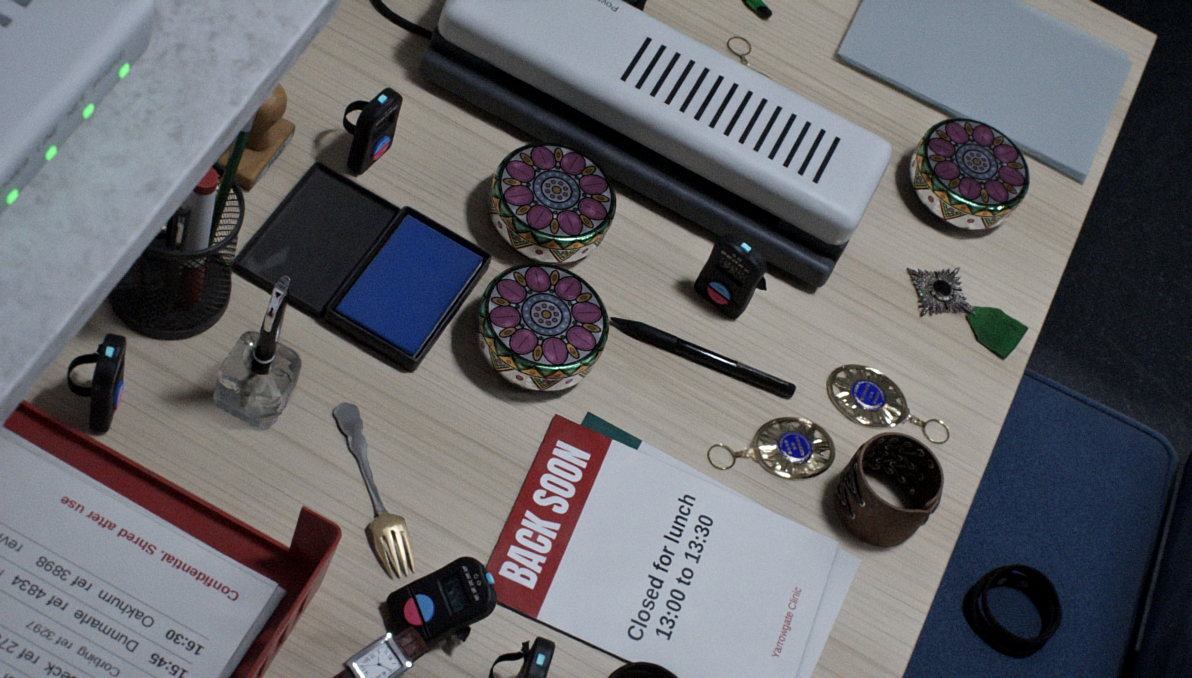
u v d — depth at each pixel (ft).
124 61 2.438
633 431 4.456
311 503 4.167
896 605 4.366
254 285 4.434
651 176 4.756
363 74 4.846
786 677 4.192
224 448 4.190
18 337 2.264
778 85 4.816
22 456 4.039
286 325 4.395
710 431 4.505
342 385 4.344
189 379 4.262
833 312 4.781
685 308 4.682
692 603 4.237
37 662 3.808
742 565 4.318
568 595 4.178
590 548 4.252
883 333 4.781
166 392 4.232
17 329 2.269
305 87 4.781
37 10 2.379
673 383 4.555
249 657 3.932
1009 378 4.796
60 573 3.919
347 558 4.116
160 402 4.215
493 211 4.603
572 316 4.426
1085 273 8.327
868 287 4.850
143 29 2.444
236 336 4.349
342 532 4.146
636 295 4.669
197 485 4.128
